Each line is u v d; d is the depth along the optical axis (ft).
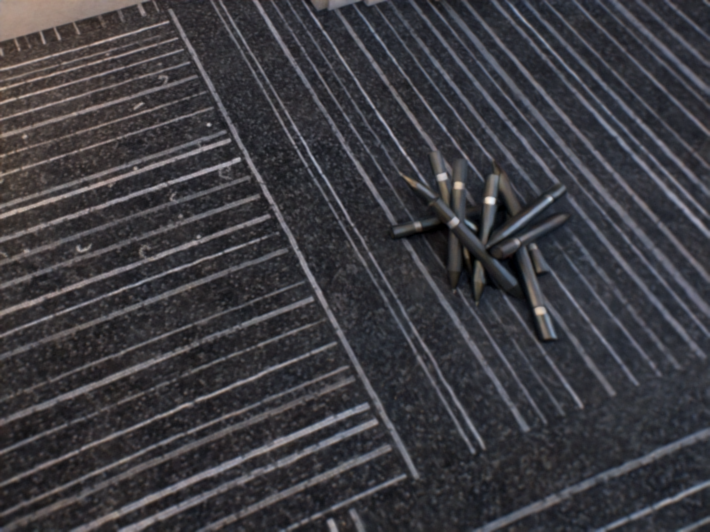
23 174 2.887
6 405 2.401
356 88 3.108
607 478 2.274
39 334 2.528
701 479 2.276
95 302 2.588
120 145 2.958
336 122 3.011
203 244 2.708
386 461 2.296
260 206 2.794
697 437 2.340
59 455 2.316
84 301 2.591
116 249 2.701
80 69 3.182
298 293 2.598
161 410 2.383
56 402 2.403
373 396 2.401
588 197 2.805
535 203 2.675
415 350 2.483
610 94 3.072
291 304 2.575
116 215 2.780
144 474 2.281
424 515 2.216
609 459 2.302
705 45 3.209
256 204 2.799
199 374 2.444
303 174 2.872
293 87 3.115
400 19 3.324
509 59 3.185
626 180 2.844
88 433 2.349
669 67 3.146
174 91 3.110
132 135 2.985
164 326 2.536
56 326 2.542
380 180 2.854
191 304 2.579
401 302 2.577
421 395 2.403
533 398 2.399
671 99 3.054
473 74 3.142
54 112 3.054
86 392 2.418
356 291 2.600
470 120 3.008
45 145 2.962
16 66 3.194
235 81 3.137
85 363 2.470
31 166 2.907
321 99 3.078
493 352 2.480
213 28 3.309
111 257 2.683
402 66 3.172
